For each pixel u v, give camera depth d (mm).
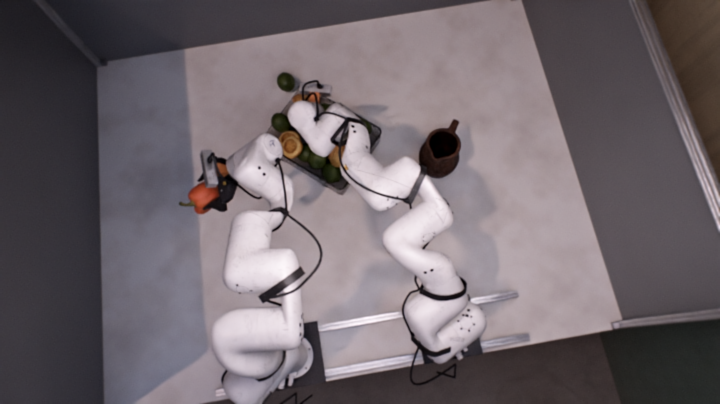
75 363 1392
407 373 2377
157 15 1661
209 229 1652
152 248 1637
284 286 937
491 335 1537
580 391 2339
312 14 1789
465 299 1183
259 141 1158
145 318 1573
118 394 1510
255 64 1827
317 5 1748
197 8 1662
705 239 1121
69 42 1665
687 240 1182
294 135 1691
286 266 945
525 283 1580
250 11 1719
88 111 1715
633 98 1297
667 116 1178
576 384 2348
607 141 1455
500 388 2350
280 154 1187
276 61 1829
